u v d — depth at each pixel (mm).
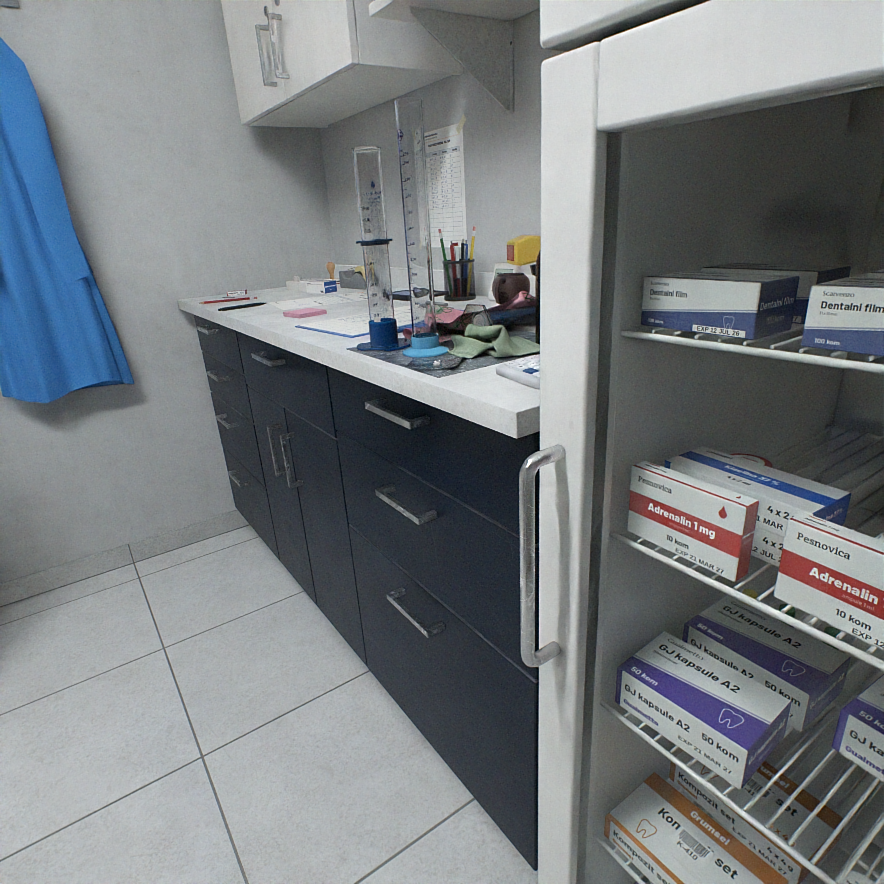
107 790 1231
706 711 562
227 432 2001
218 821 1150
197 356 2030
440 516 885
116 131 1727
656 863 655
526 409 614
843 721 554
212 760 1285
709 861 653
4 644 1708
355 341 1037
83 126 1680
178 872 1063
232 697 1455
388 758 1260
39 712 1450
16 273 1599
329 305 1538
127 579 1994
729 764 538
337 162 2010
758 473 526
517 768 887
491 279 1467
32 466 1838
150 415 1995
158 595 1893
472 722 977
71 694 1501
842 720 555
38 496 1870
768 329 419
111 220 1780
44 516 1895
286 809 1165
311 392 1210
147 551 2106
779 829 681
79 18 1610
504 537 755
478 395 674
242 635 1677
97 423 1909
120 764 1290
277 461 1570
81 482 1930
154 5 1697
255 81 1675
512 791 920
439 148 1531
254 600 1833
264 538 1949
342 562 1332
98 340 1767
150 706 1445
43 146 1559
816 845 662
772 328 421
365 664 1385
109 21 1649
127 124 1737
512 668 823
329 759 1268
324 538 1398
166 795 1211
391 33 1262
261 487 1798
